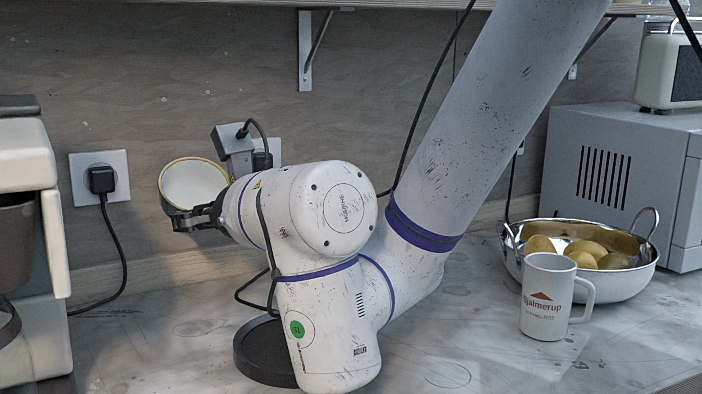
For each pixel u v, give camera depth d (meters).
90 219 0.979
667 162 1.108
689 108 1.340
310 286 0.645
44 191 0.494
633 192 1.178
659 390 0.790
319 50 1.094
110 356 0.838
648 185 1.148
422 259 0.737
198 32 0.986
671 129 1.094
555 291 0.869
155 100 0.981
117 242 0.981
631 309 1.003
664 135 1.107
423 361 0.840
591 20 0.589
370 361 0.674
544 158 1.369
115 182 0.973
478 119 0.643
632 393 0.777
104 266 0.987
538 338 0.896
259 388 0.773
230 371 0.808
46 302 0.678
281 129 1.097
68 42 0.901
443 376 0.806
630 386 0.791
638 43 1.486
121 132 0.968
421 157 0.701
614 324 0.953
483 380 0.799
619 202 1.208
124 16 0.928
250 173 0.788
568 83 1.408
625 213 1.199
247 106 1.056
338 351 0.654
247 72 1.041
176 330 0.910
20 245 0.502
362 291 0.678
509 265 1.052
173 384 0.778
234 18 1.008
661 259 1.142
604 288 0.960
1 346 0.533
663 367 0.836
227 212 0.724
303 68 1.080
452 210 0.699
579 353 0.868
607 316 0.978
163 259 1.031
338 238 0.615
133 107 0.967
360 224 0.631
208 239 1.083
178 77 0.989
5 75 0.874
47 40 0.887
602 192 1.241
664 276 1.136
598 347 0.885
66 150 0.937
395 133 1.216
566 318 0.891
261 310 0.977
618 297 0.978
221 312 0.968
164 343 0.874
